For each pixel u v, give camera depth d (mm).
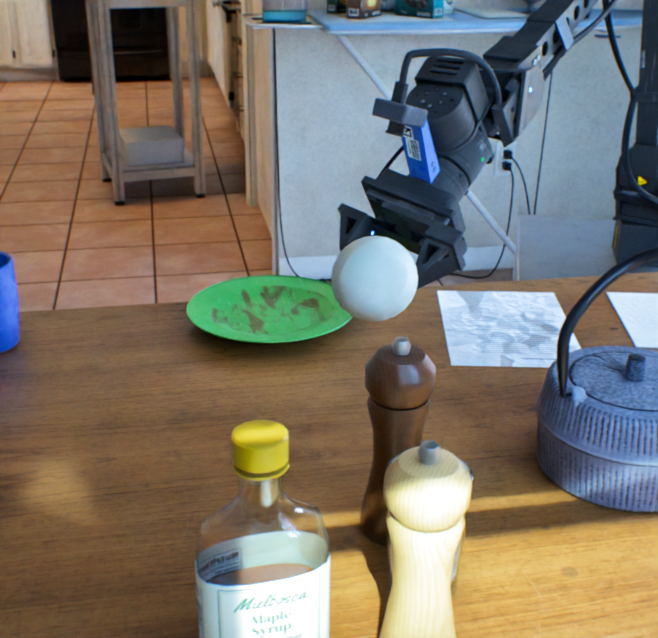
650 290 1214
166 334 1076
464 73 870
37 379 973
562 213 3348
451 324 1109
